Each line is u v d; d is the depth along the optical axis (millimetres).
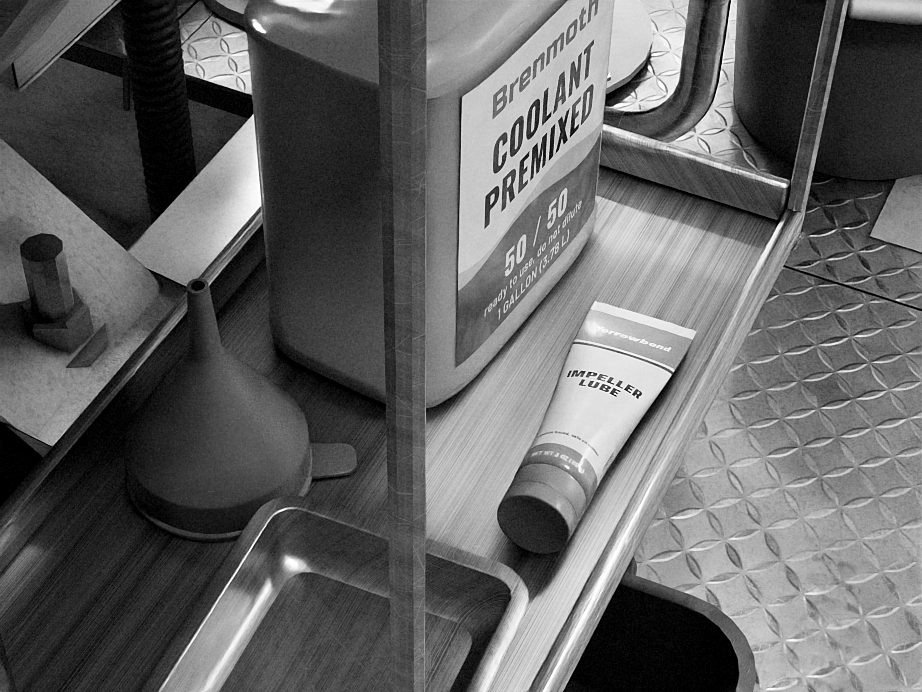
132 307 1028
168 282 1045
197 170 1799
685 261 945
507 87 766
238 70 1720
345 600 778
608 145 986
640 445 851
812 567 1303
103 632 769
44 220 1018
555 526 782
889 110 1550
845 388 1433
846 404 1420
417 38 365
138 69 1602
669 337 892
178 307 877
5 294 985
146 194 1861
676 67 1737
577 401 828
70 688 748
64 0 1080
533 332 905
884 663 1244
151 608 778
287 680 748
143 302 1033
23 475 1029
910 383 1438
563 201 884
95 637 767
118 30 1763
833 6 863
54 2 1042
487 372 884
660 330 896
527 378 881
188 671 732
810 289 1515
